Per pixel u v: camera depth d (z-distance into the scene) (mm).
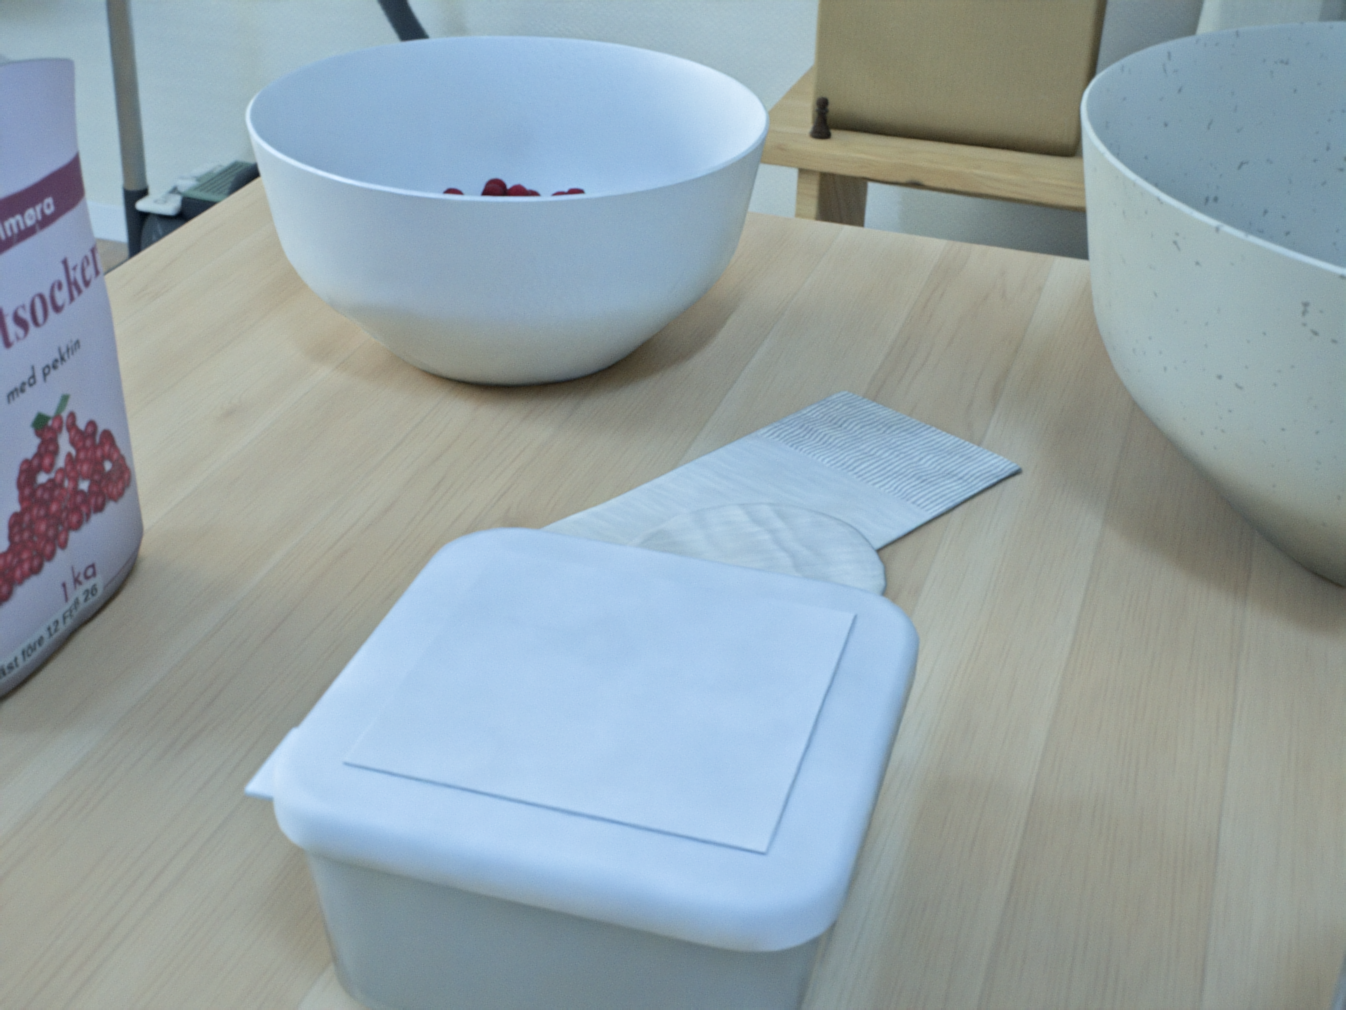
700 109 698
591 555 433
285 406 629
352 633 511
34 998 389
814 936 339
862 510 575
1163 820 452
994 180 2115
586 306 598
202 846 433
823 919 339
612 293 599
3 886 419
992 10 2104
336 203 585
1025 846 442
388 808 351
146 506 568
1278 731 485
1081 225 2541
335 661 500
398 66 710
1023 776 465
